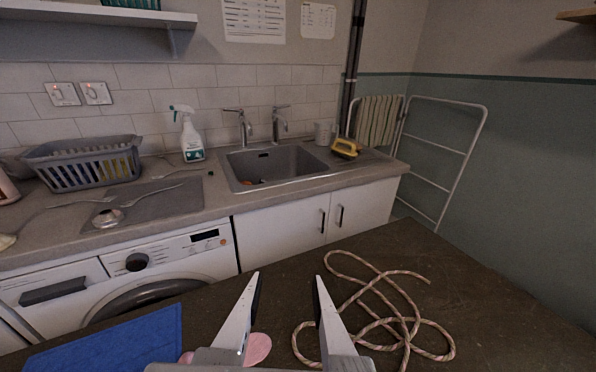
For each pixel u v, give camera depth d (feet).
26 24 2.447
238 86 3.608
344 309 1.829
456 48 4.109
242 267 2.842
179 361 1.438
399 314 1.731
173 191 2.498
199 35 3.123
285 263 2.246
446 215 4.902
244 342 0.368
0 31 2.395
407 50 4.700
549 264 3.514
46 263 1.836
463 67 4.065
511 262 3.970
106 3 2.232
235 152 3.676
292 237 2.980
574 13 2.342
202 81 3.365
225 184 2.685
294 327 1.700
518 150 3.590
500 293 1.971
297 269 2.182
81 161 2.384
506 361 1.516
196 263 2.504
